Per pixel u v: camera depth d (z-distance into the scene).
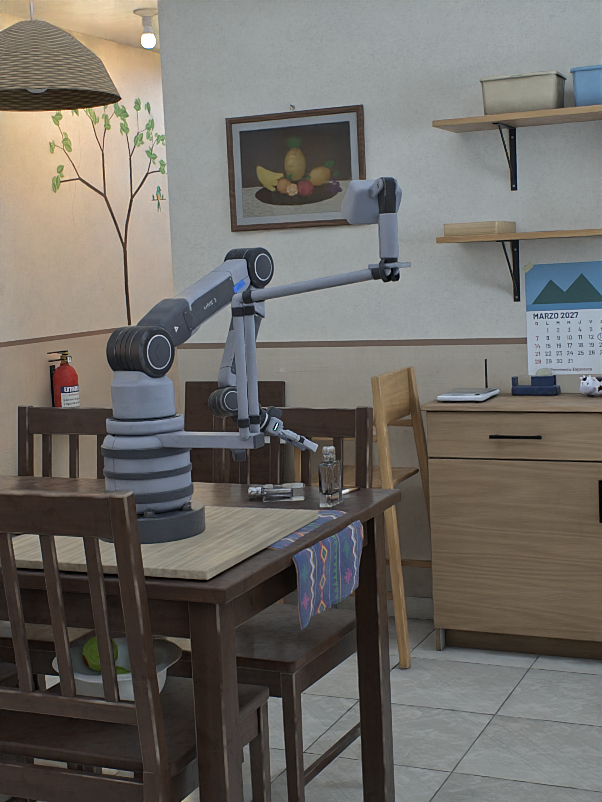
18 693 2.086
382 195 2.034
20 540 2.302
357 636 2.730
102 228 5.911
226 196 4.418
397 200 2.083
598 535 3.677
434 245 4.124
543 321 4.004
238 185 4.381
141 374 2.238
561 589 3.744
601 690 3.533
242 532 2.282
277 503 2.643
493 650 3.931
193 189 4.469
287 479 4.455
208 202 4.450
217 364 4.515
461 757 3.110
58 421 3.196
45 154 5.493
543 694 3.522
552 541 3.737
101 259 5.904
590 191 3.894
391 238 2.035
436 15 4.027
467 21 3.988
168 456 2.242
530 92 3.729
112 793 2.049
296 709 2.538
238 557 2.115
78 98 2.647
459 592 3.880
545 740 3.191
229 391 2.459
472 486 3.820
